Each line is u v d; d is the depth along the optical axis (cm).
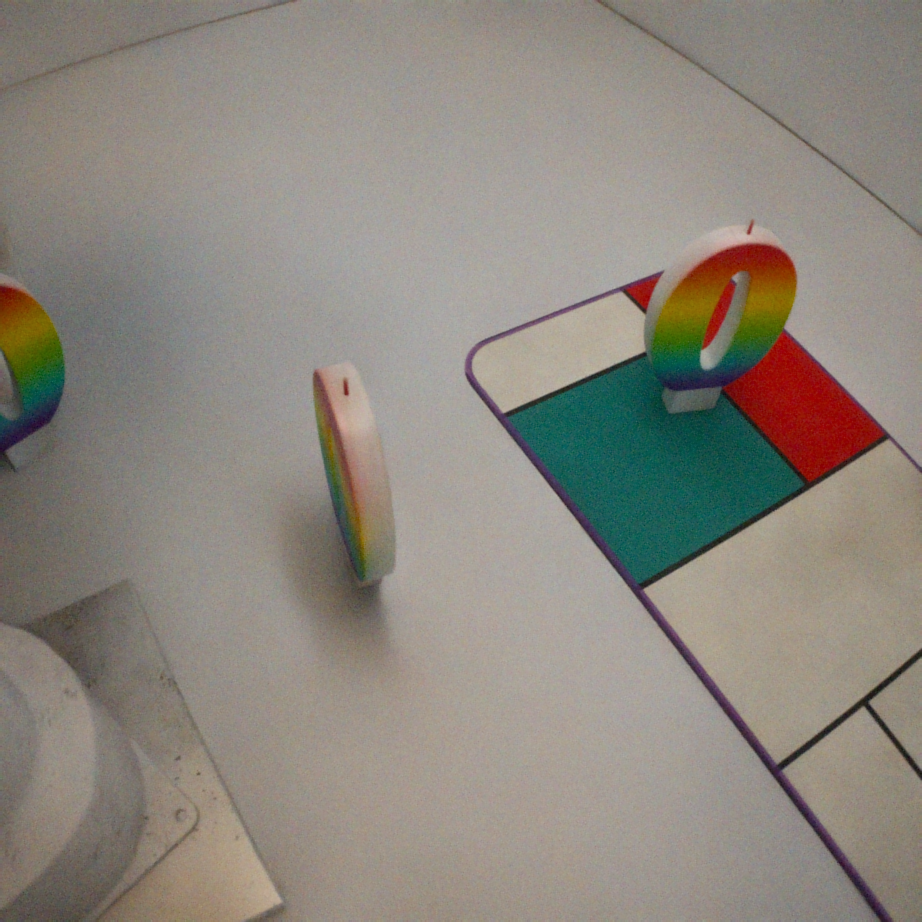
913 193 64.6
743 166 69.2
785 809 38.3
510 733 40.4
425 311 56.6
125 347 53.9
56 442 48.8
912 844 36.8
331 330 55.3
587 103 73.5
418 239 60.9
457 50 78.5
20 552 44.7
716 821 38.0
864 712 41.1
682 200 65.5
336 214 62.3
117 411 50.8
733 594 45.0
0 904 26.5
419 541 46.5
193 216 61.9
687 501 48.4
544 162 67.4
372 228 61.5
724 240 41.8
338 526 44.8
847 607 44.7
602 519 47.5
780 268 43.2
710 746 40.3
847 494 49.2
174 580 44.3
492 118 71.1
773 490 49.1
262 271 58.4
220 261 58.9
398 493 48.2
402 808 38.1
